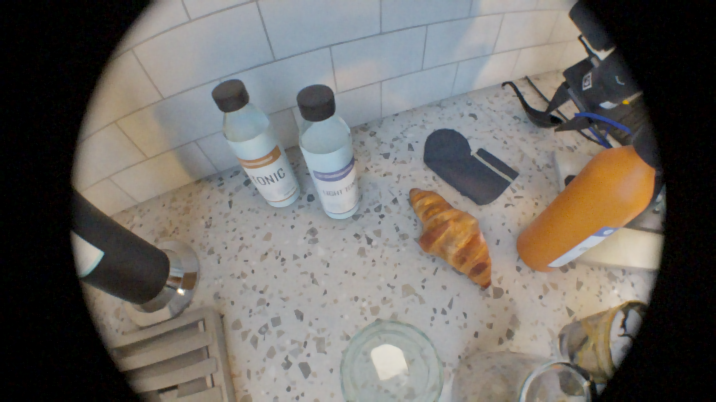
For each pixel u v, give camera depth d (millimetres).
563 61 531
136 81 262
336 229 357
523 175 391
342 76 375
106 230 217
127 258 239
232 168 425
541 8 393
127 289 248
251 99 347
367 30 333
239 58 298
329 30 315
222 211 381
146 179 370
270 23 281
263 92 347
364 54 360
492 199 367
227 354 278
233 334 290
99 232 207
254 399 253
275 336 288
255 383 262
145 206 394
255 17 269
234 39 278
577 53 524
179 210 386
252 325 295
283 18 282
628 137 425
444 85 466
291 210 376
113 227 229
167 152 353
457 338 279
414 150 427
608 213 192
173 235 363
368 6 307
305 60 335
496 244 334
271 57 313
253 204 385
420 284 312
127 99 271
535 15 403
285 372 268
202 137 360
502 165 400
